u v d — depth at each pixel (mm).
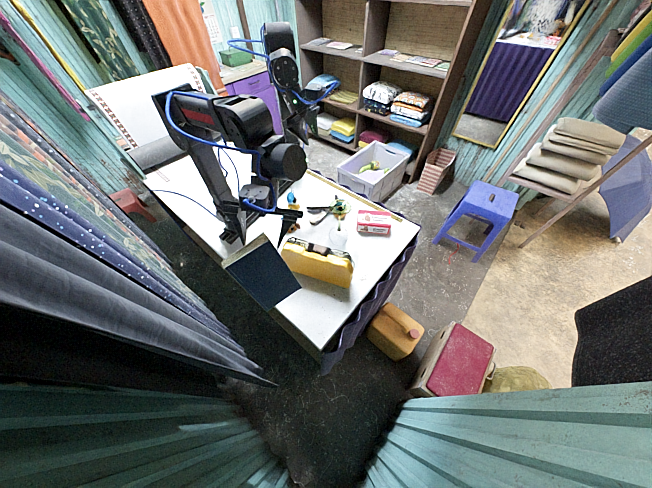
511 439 377
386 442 975
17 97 1440
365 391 1207
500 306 1475
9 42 1319
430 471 548
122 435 449
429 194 2152
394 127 2327
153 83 1013
